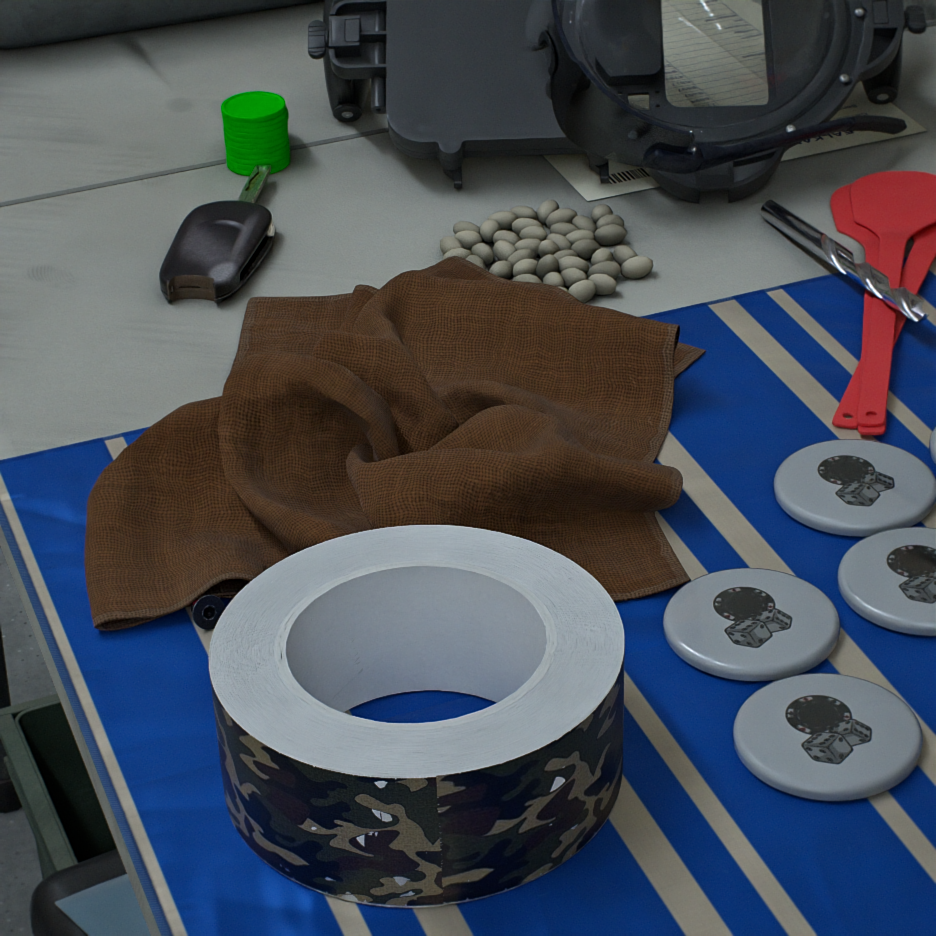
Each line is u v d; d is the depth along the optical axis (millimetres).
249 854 696
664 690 753
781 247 1001
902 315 939
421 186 1063
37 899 1176
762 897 673
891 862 683
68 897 1163
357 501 847
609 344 896
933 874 678
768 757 714
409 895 672
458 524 805
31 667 2003
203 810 713
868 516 819
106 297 987
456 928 667
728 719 740
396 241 1019
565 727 663
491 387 875
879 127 1052
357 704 752
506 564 730
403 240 1020
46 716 1689
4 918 1749
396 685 754
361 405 837
